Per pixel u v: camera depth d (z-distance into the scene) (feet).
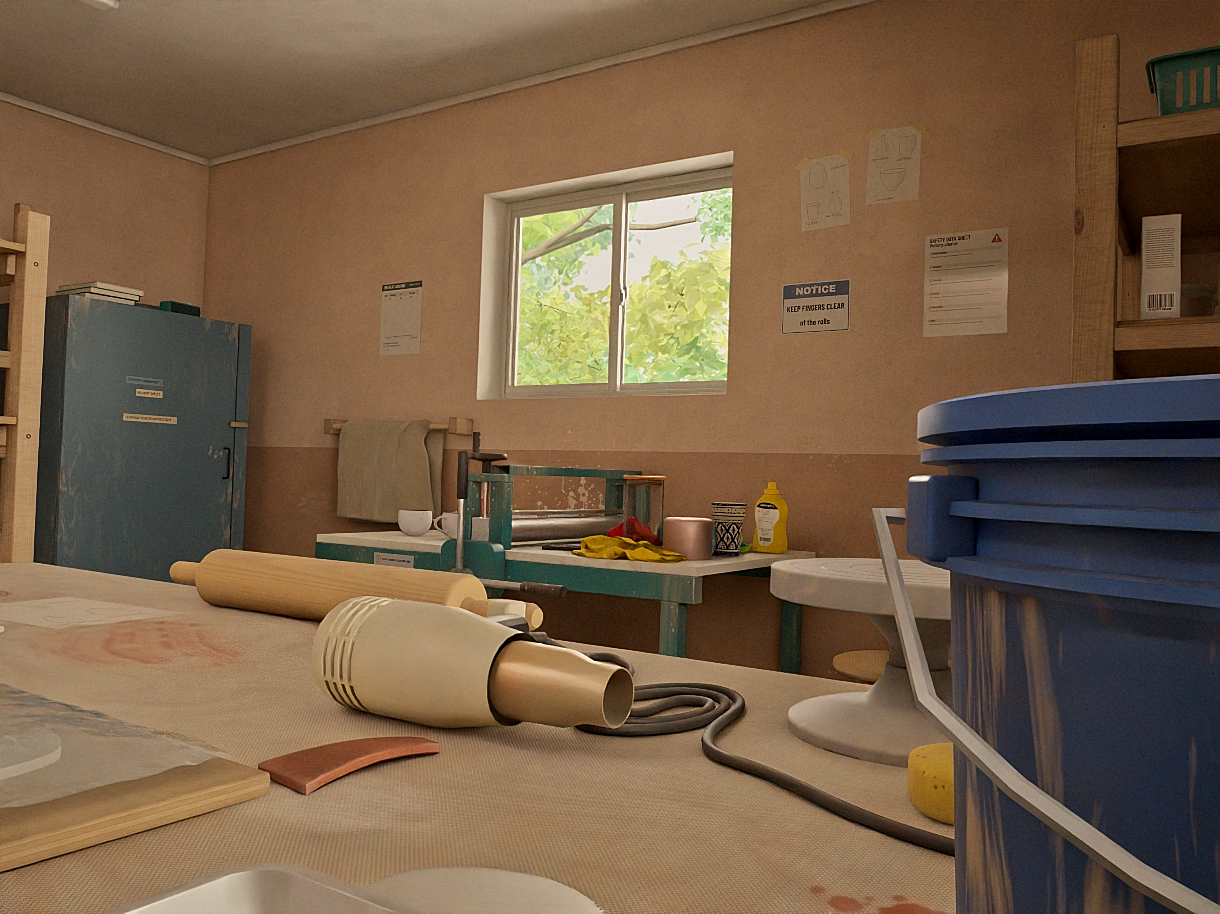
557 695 1.823
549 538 8.759
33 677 2.392
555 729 2.071
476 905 1.204
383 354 12.338
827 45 9.218
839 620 8.935
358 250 12.677
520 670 1.875
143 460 11.866
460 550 7.813
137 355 11.782
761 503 8.592
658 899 1.242
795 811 1.596
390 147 12.427
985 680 0.714
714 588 9.649
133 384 11.744
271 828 1.443
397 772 1.736
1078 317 5.298
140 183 13.648
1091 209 5.282
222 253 14.286
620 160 10.469
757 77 9.610
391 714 2.046
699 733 2.076
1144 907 0.581
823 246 9.163
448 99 11.821
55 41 10.553
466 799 1.604
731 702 2.380
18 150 12.260
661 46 10.171
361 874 1.289
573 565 7.527
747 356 9.552
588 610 10.466
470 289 11.578
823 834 1.493
